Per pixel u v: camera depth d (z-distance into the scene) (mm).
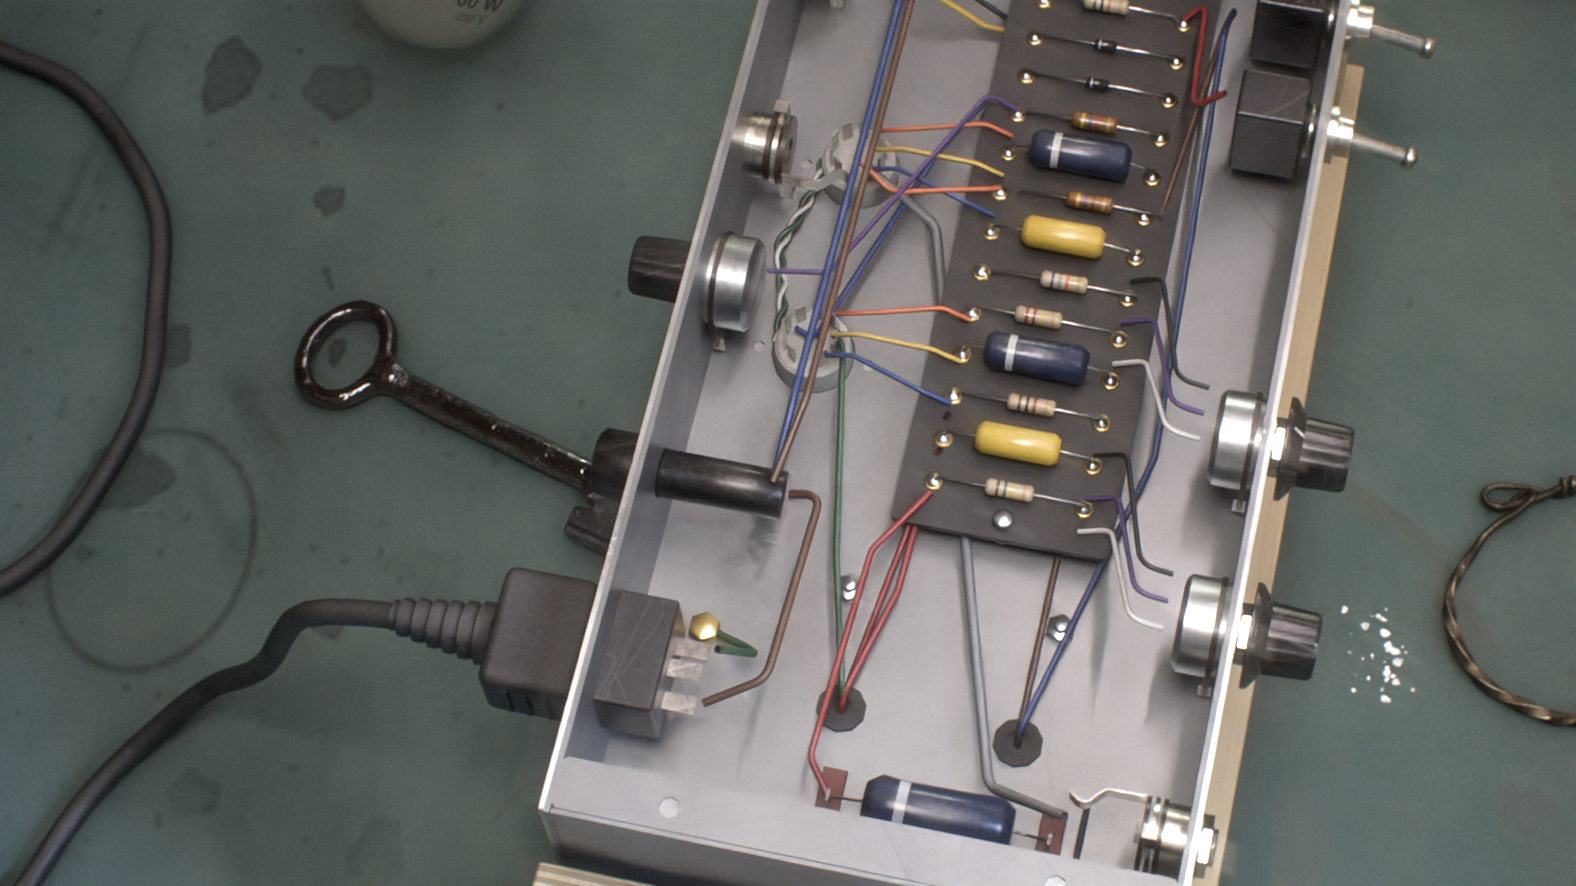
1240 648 754
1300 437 771
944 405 805
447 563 928
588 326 958
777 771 776
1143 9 847
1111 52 846
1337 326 946
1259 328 820
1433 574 911
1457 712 893
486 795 897
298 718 910
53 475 946
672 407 784
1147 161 831
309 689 913
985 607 792
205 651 920
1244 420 771
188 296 969
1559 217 958
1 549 936
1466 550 914
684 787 725
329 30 1007
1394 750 890
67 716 913
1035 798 770
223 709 912
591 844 740
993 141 836
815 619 793
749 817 721
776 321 823
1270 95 806
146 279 972
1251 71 809
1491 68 980
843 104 854
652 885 747
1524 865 874
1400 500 921
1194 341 820
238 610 925
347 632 920
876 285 831
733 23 1000
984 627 790
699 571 800
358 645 918
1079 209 826
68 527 931
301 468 943
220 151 990
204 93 999
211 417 951
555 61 998
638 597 761
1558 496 916
